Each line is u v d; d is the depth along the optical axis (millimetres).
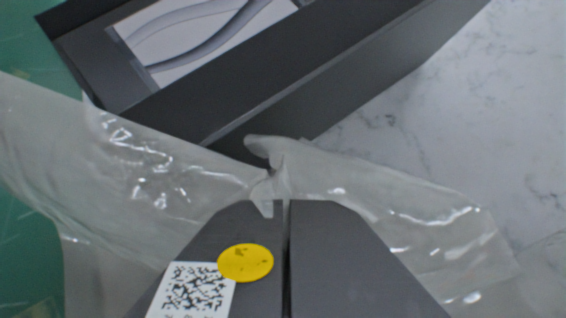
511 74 365
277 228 91
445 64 368
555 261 302
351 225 92
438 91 357
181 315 70
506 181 326
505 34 382
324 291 75
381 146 335
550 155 335
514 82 362
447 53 373
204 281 77
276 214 95
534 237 309
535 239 308
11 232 303
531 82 362
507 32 383
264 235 89
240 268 80
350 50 155
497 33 383
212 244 87
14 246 299
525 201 320
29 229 304
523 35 382
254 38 155
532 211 317
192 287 76
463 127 344
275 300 73
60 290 288
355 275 78
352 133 339
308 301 73
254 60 153
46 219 307
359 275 78
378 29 164
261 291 75
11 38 370
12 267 294
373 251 84
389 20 166
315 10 162
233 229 91
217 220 94
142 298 74
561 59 373
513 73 366
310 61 156
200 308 71
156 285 77
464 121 346
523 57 373
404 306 72
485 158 333
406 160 331
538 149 337
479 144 338
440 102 353
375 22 164
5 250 298
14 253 297
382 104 351
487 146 337
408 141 338
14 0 387
